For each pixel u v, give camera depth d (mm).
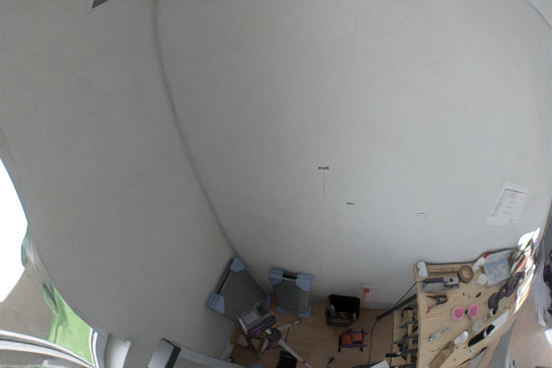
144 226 660
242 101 668
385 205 785
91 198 418
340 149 690
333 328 1400
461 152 535
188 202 930
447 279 766
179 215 868
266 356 1240
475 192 597
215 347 1084
